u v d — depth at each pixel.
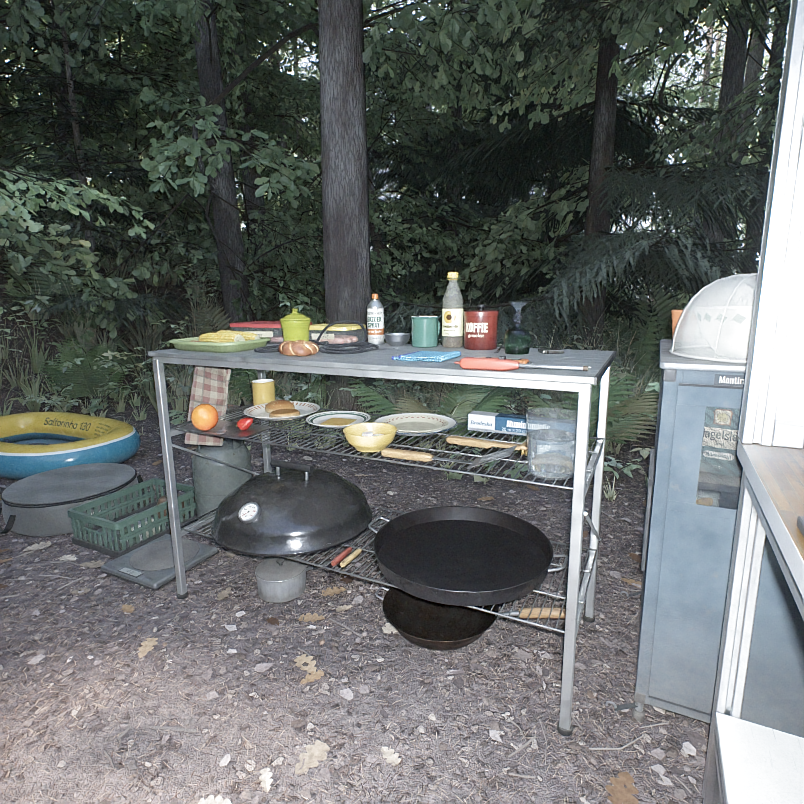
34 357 4.575
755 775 0.786
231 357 1.362
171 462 1.576
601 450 1.357
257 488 1.592
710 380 0.979
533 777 1.030
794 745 0.837
